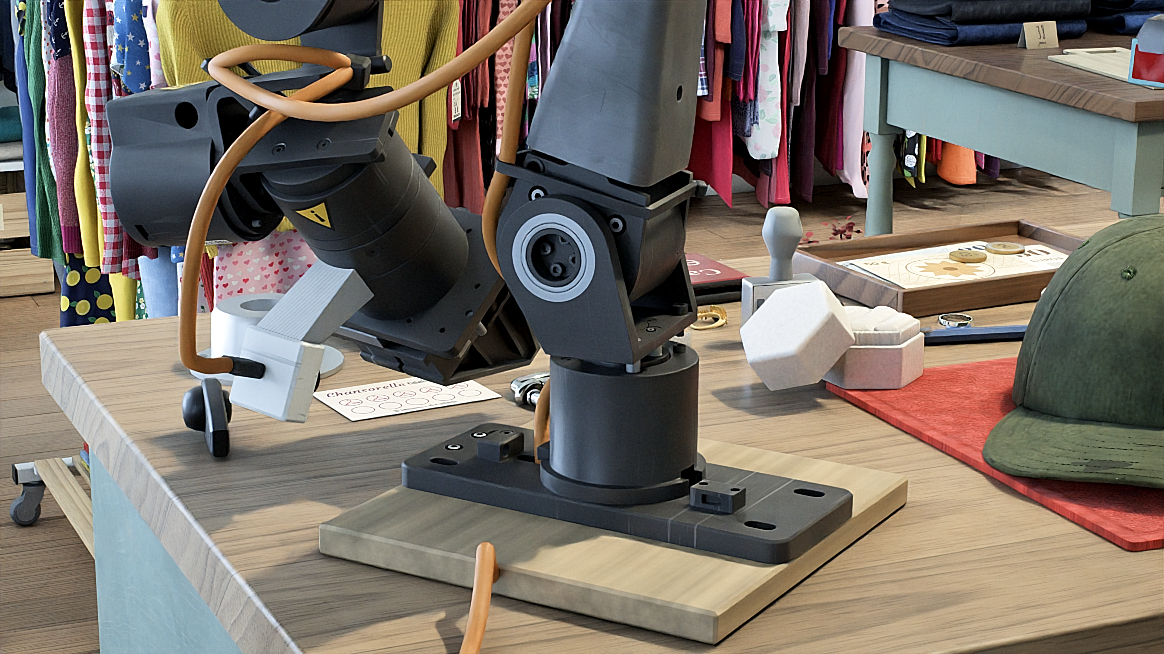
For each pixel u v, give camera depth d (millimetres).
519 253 930
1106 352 1075
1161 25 1439
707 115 5547
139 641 1229
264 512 1006
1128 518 992
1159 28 1440
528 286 932
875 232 3812
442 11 2633
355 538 942
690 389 954
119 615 1273
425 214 1009
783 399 1176
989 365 1224
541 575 898
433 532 942
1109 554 961
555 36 5313
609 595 882
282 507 1012
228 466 1067
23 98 3296
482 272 1034
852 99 5692
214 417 1073
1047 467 1028
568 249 931
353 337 1062
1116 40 3634
